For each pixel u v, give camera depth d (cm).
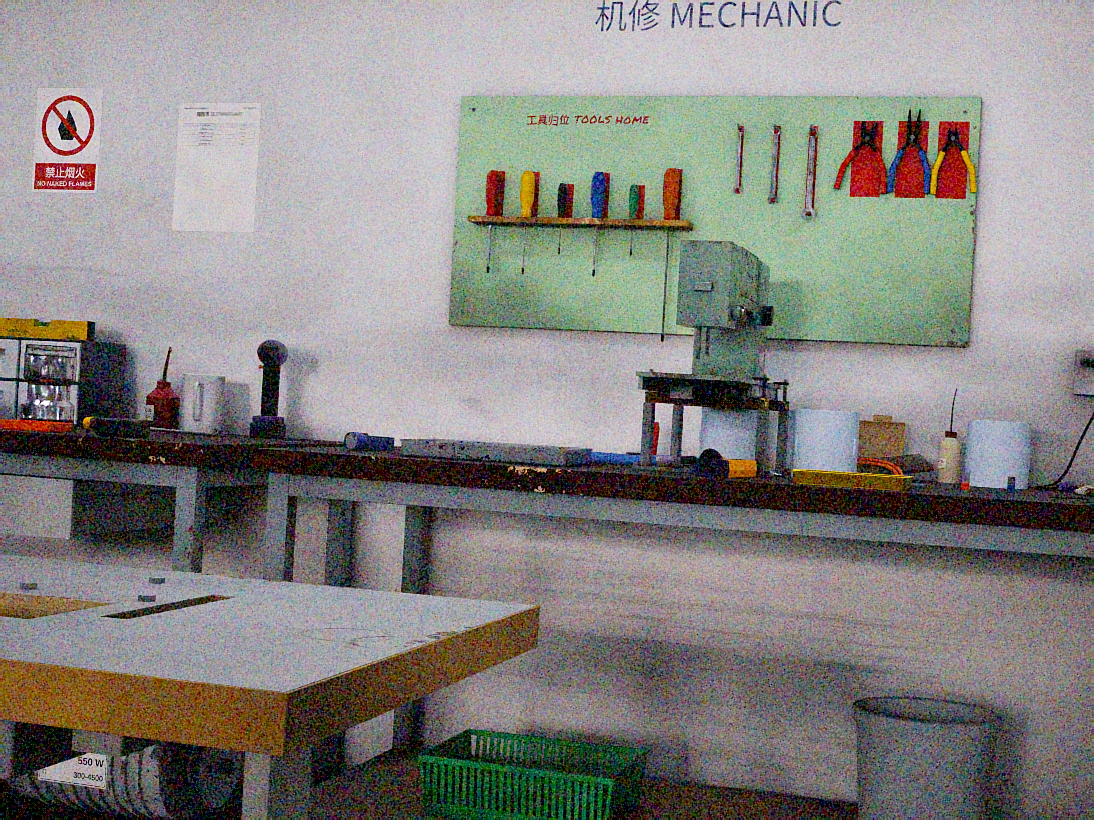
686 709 335.8
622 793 291.2
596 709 341.3
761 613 331.7
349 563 358.0
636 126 339.3
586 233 342.0
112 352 362.6
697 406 313.5
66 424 305.6
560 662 343.7
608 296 340.4
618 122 340.4
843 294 326.4
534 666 345.3
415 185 355.2
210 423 349.4
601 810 281.7
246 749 100.6
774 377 331.9
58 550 379.1
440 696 351.3
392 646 121.6
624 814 295.9
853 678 326.2
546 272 344.3
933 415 322.6
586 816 295.0
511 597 347.1
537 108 345.6
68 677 104.3
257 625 128.4
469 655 133.3
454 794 305.9
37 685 104.9
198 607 136.9
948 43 323.1
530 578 346.0
